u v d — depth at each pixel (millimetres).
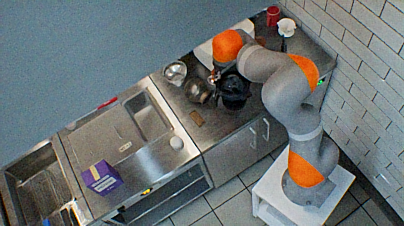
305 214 1602
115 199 1595
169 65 1843
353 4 1430
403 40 1273
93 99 507
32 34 365
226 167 2076
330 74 1911
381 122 1725
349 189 2313
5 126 441
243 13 552
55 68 421
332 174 1677
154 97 1849
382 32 1362
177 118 1784
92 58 446
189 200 2271
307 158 1237
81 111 511
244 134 1830
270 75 1189
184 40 523
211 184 2251
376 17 1344
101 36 427
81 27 398
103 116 1830
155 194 2077
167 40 502
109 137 1760
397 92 1480
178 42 519
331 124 2280
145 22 451
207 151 1685
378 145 1870
